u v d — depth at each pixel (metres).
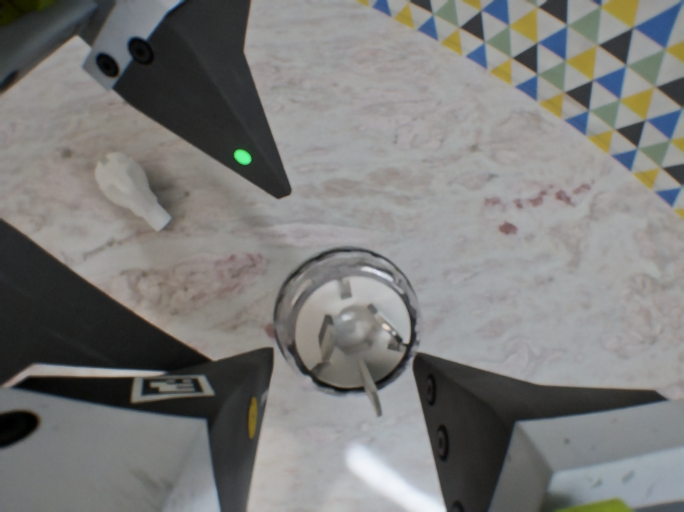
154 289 0.263
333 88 0.340
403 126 0.329
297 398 0.244
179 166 0.300
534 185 0.317
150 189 0.291
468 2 0.314
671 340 0.274
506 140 0.333
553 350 0.266
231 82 0.088
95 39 0.076
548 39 0.292
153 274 0.267
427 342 0.263
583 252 0.298
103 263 0.267
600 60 0.273
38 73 0.336
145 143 0.307
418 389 0.100
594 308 0.280
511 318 0.273
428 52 0.368
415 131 0.328
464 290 0.279
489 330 0.269
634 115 0.288
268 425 0.237
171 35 0.073
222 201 0.291
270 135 0.104
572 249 0.298
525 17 0.290
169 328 0.254
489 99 0.350
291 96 0.333
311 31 0.369
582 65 0.289
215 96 0.086
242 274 0.272
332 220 0.291
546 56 0.308
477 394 0.062
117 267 0.266
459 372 0.080
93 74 0.086
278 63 0.348
